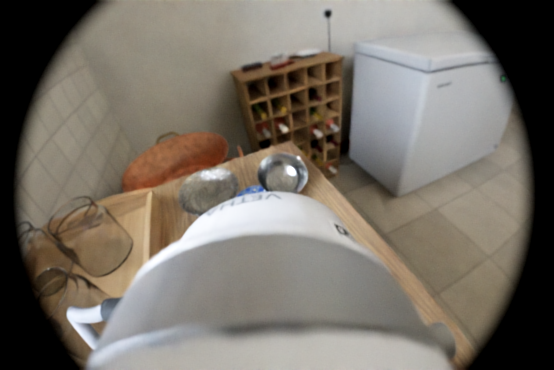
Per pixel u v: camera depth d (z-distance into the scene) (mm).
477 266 1032
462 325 859
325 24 1254
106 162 901
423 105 1005
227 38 1137
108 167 906
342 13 1243
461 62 915
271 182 401
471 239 1146
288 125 1321
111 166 936
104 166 874
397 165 1305
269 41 1217
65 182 602
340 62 1157
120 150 1083
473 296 934
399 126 1180
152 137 1308
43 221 469
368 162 1572
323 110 1307
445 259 1099
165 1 937
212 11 1036
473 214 1259
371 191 1538
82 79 866
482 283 965
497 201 1287
